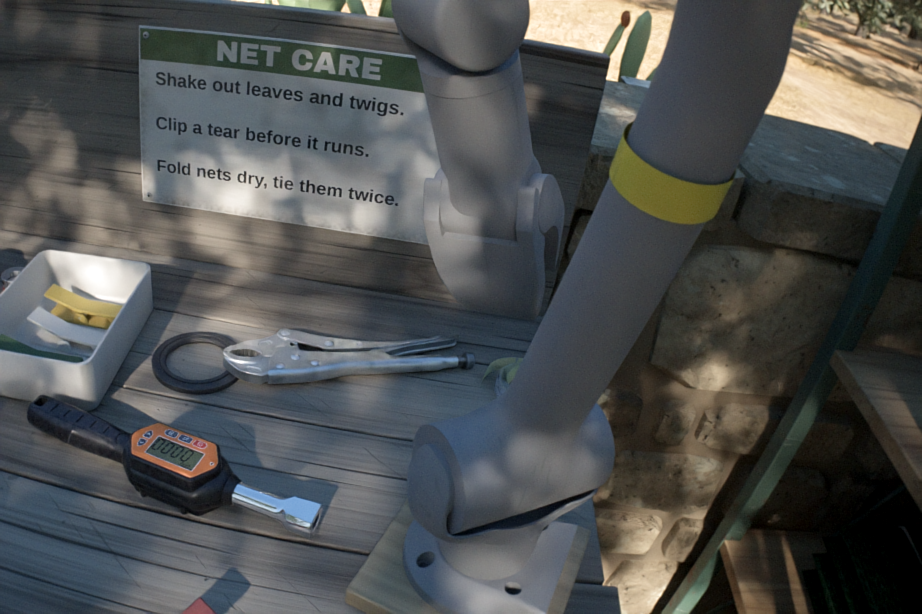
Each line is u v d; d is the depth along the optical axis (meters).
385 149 0.690
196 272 0.765
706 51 0.216
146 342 0.644
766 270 0.763
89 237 0.788
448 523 0.370
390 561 0.441
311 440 0.559
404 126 0.676
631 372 0.883
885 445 0.604
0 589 0.390
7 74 0.698
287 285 0.764
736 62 0.211
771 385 0.846
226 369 0.626
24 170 0.754
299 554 0.457
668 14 12.647
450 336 0.691
